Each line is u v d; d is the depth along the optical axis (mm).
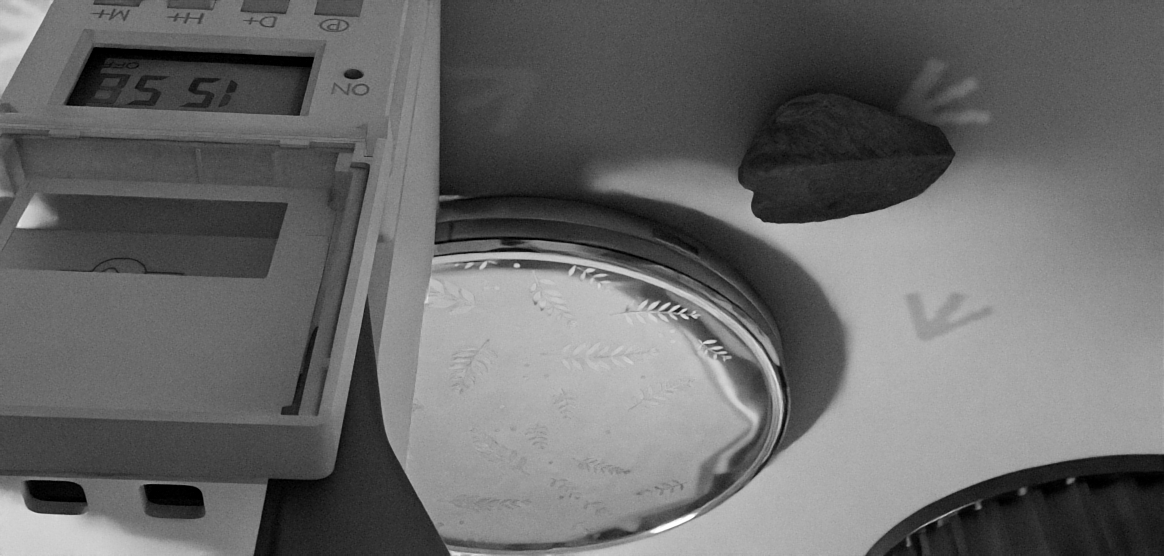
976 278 229
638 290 213
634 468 244
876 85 201
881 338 239
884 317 235
